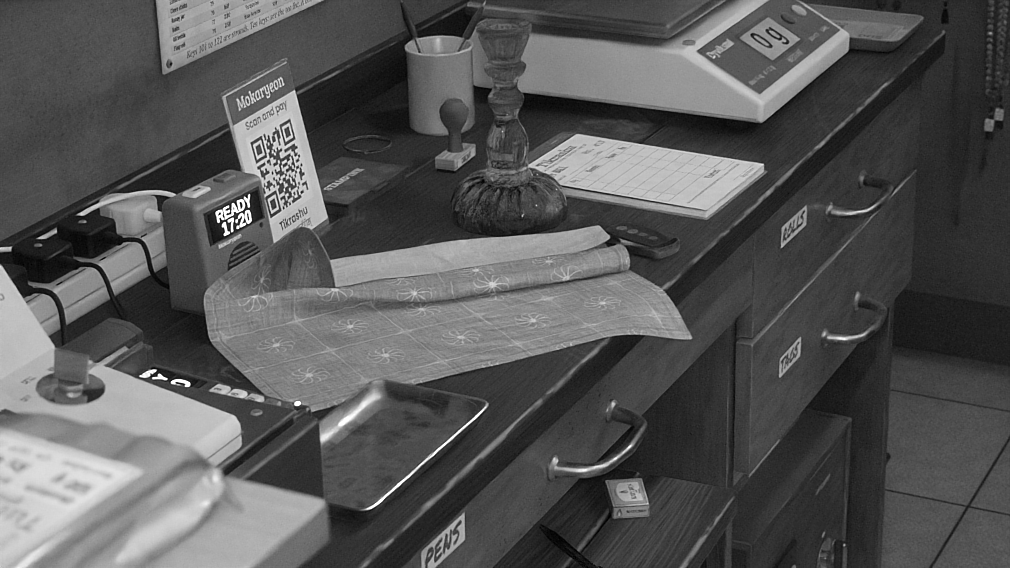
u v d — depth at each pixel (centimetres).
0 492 69.8
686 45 208.1
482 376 157.2
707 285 188.2
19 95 171.9
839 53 224.8
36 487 70.1
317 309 168.0
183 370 159.6
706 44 209.6
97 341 148.5
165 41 188.1
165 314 169.6
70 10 176.1
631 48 209.3
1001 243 348.7
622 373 173.0
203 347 163.4
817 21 225.5
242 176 170.3
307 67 211.5
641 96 210.7
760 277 201.4
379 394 152.6
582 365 159.0
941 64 342.1
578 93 213.9
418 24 229.6
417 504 139.0
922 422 337.3
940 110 345.1
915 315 360.8
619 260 173.9
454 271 176.0
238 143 174.1
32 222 176.0
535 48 214.3
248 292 169.3
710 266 181.1
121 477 70.7
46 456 72.1
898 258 246.2
